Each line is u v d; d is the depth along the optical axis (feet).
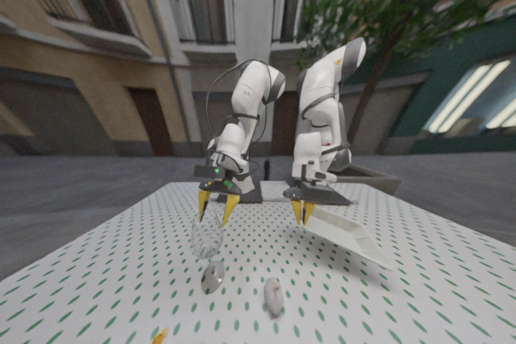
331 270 1.242
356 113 6.036
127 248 1.514
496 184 9.289
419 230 1.788
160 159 16.303
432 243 1.635
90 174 11.384
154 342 0.909
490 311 1.200
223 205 2.171
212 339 0.910
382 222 1.856
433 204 6.971
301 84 1.632
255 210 2.029
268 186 2.851
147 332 0.971
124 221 1.918
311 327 0.951
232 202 1.023
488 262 1.533
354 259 1.353
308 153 1.235
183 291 1.111
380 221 1.871
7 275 4.408
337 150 1.327
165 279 1.198
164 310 1.037
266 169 5.296
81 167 13.255
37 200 7.912
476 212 6.641
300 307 1.019
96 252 1.525
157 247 1.481
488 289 1.323
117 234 1.712
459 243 1.684
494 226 5.947
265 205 2.156
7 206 7.594
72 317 1.113
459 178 10.007
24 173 11.936
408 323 1.045
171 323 0.982
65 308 1.165
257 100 1.420
